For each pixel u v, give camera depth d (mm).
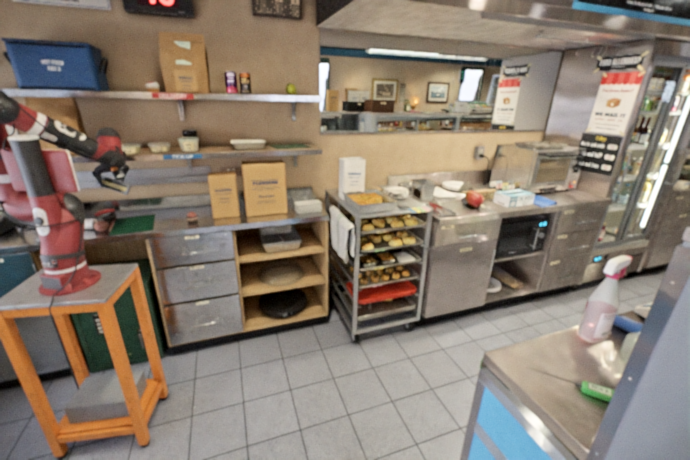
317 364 2140
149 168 2101
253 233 2475
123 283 1451
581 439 740
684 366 523
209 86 1953
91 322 1929
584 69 2705
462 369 2125
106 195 2073
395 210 2047
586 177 2783
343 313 2412
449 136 2772
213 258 1994
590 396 849
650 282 3214
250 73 2106
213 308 2109
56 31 1733
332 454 1601
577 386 871
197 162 2184
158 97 1734
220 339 2282
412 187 2438
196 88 1824
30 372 1378
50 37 1733
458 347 2313
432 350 2280
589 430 761
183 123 2078
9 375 1833
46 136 1239
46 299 1294
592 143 2704
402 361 2179
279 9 2022
